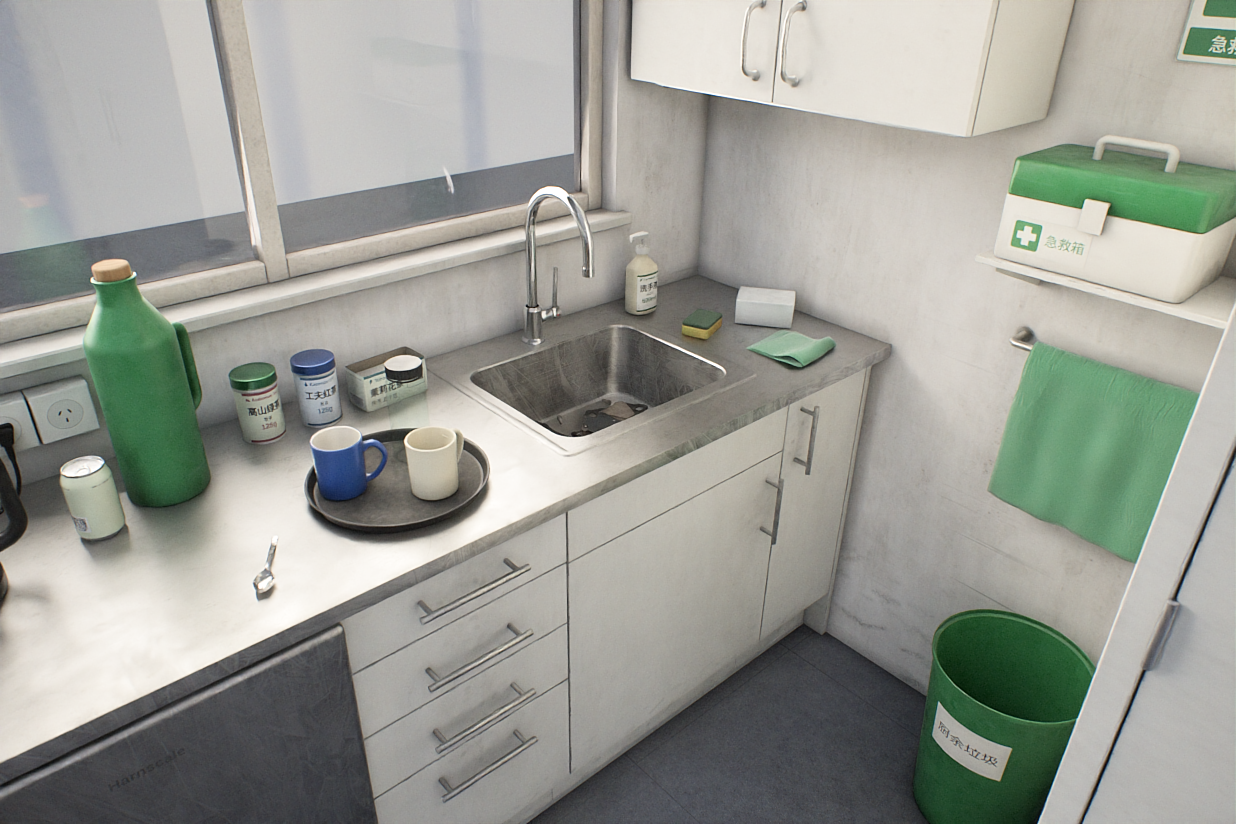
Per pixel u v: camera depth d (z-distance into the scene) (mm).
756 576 2029
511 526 1357
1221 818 926
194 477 1390
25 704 1027
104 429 1483
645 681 1873
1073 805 1056
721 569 1911
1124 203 1328
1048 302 1674
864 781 1989
